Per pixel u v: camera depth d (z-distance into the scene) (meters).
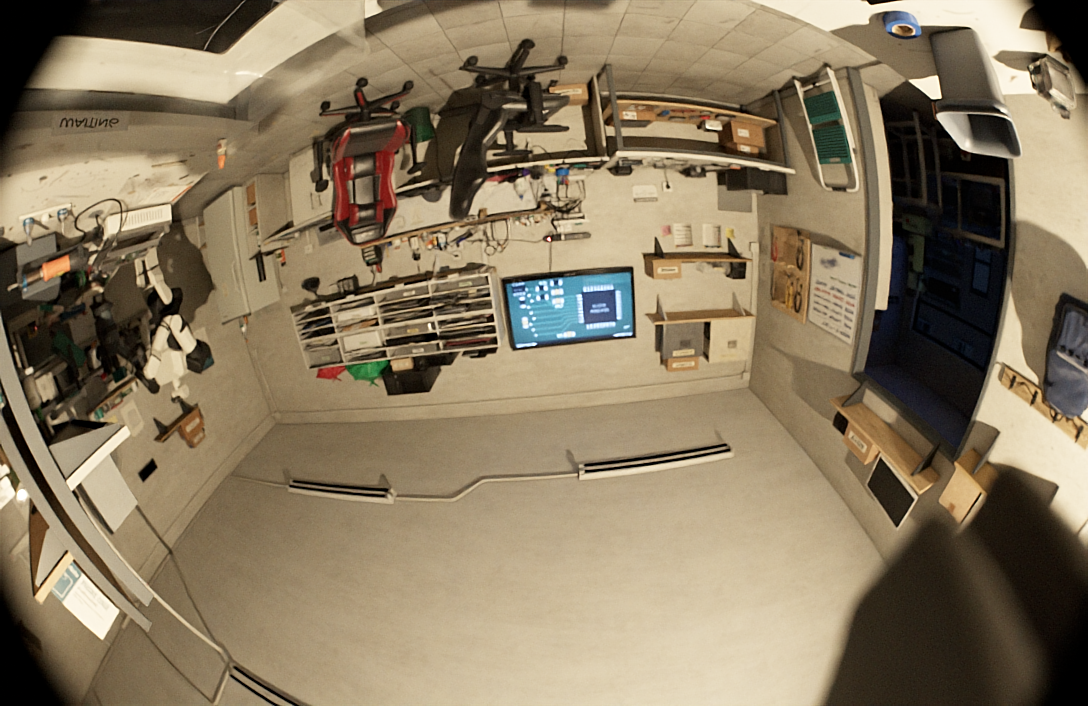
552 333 3.093
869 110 1.030
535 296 2.953
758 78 1.521
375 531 2.093
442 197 2.644
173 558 1.245
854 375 1.693
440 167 2.531
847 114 1.104
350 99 1.482
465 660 1.240
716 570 1.604
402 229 2.741
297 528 2.015
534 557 1.906
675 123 2.366
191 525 1.686
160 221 0.376
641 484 2.401
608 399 3.448
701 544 1.809
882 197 1.288
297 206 2.168
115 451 0.949
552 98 1.541
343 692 0.901
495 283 2.828
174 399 0.934
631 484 2.417
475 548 1.989
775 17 0.713
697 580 1.575
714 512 2.023
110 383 0.983
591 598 1.594
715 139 2.404
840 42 0.666
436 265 2.818
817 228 1.865
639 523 2.067
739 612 1.301
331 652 1.124
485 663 1.231
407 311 2.713
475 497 2.438
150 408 1.492
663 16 0.979
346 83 1.243
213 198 1.849
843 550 1.383
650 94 2.246
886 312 3.024
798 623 1.093
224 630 0.933
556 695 1.052
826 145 1.388
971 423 0.666
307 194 2.136
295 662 0.971
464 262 2.892
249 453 2.948
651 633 1.325
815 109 1.295
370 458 2.922
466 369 3.302
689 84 1.930
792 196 2.058
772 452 2.428
